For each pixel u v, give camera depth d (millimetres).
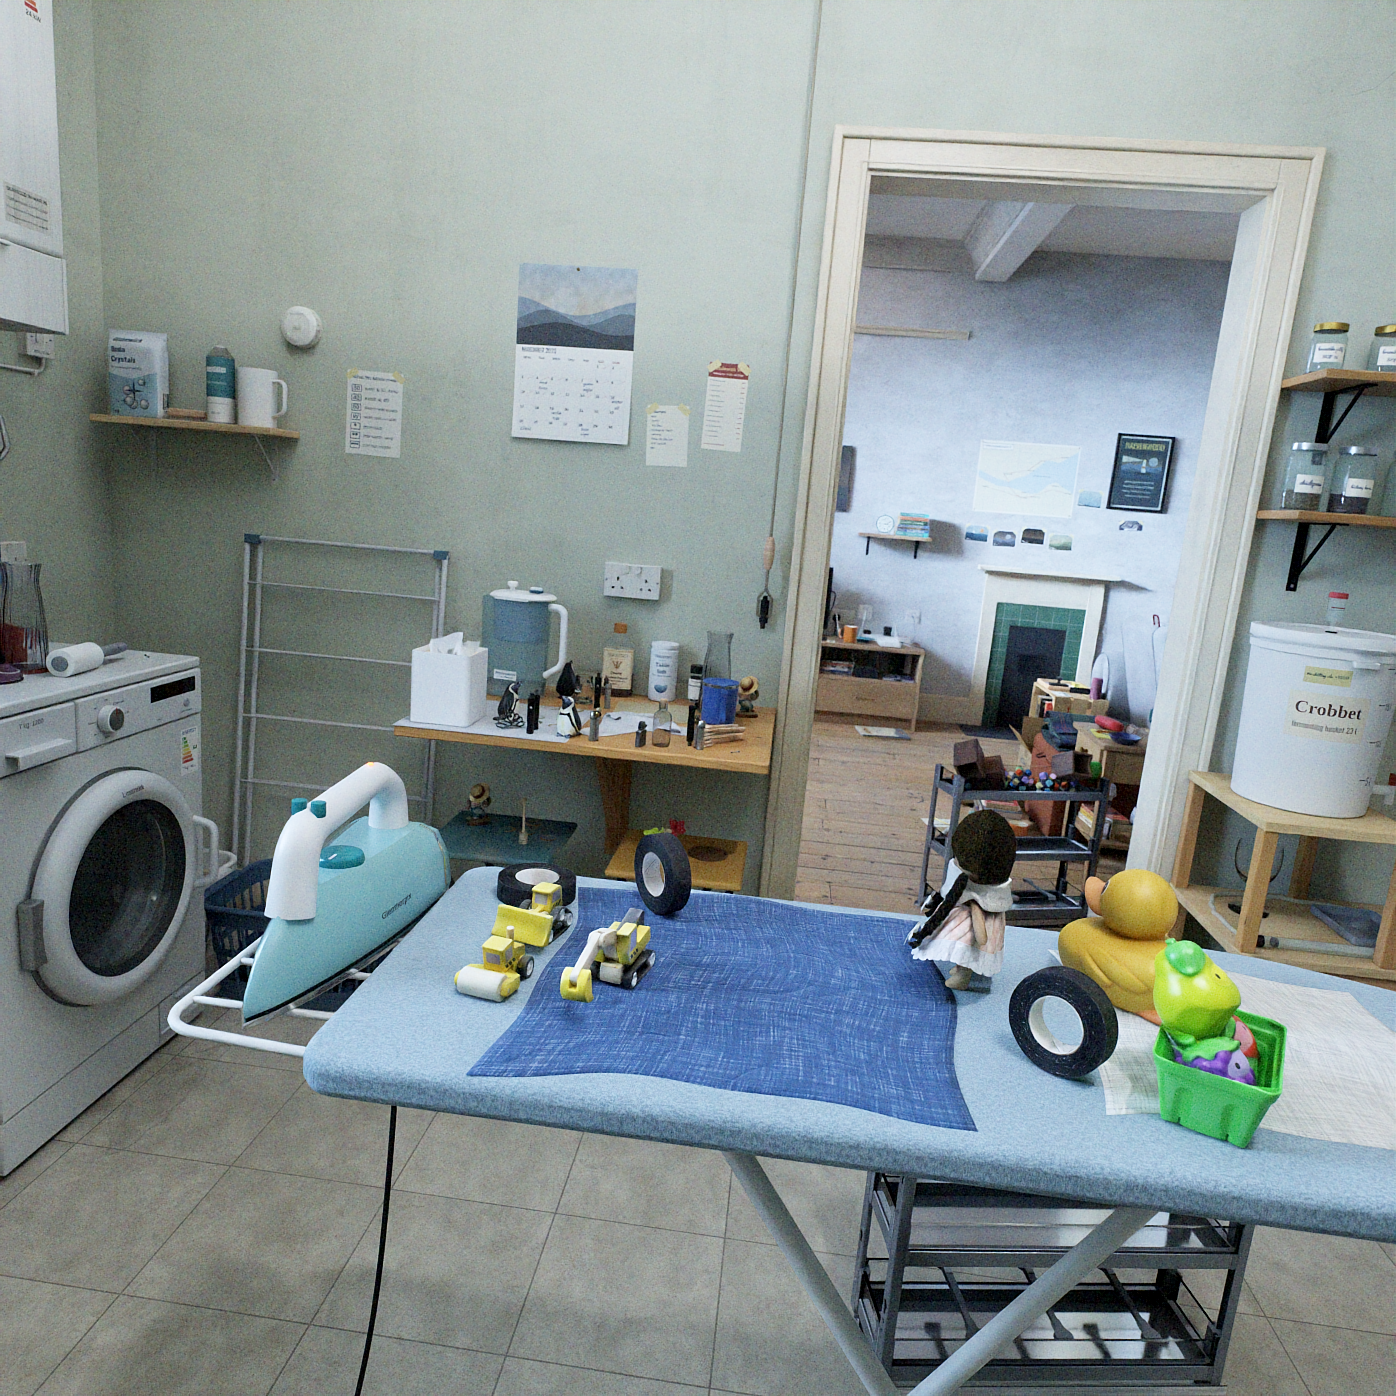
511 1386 1420
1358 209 2243
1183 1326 1530
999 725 6347
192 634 2734
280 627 2703
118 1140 1863
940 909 800
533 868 970
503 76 2378
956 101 2286
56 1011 1809
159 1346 1438
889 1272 1392
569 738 2098
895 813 4324
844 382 2414
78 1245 1609
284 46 2417
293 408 2585
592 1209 1783
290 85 2432
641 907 945
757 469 2491
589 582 2590
